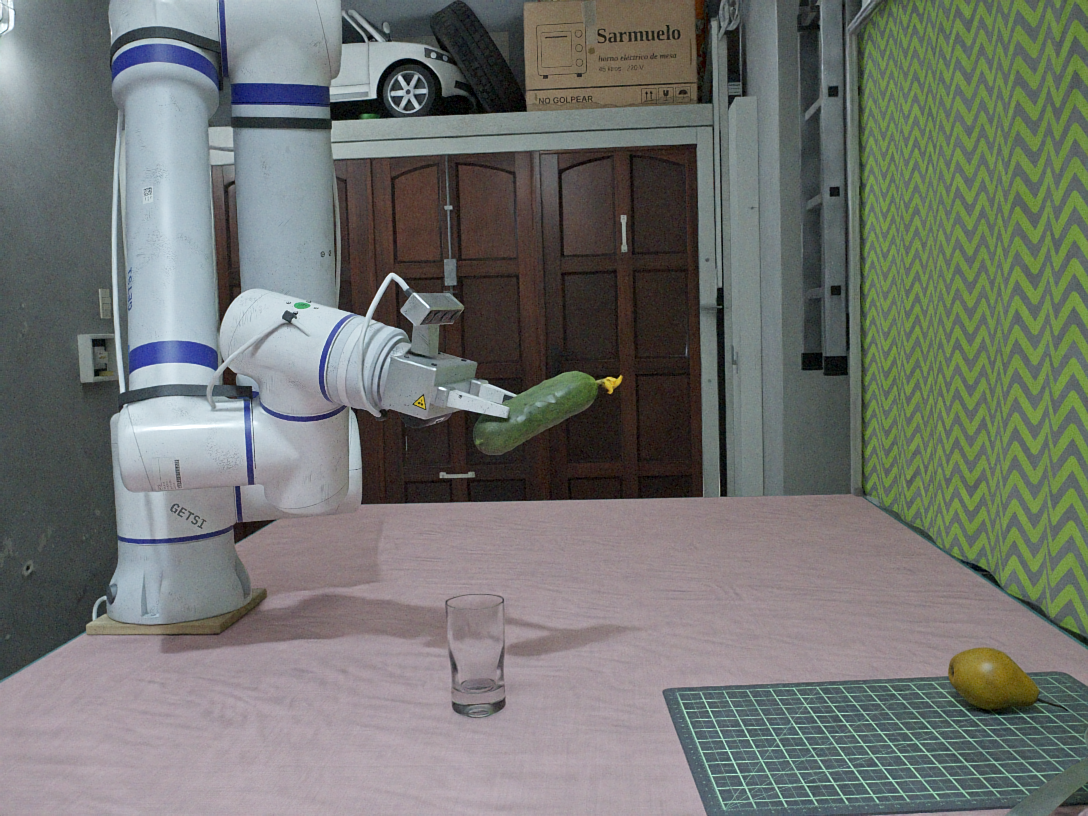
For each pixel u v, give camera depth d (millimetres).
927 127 1791
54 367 3608
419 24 4995
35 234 3507
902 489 1993
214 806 863
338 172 4294
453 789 883
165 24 1228
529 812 836
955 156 1628
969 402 1614
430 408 1026
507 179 4262
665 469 4309
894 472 2080
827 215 2880
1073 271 1233
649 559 1728
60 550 3614
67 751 987
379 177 4285
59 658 1281
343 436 1160
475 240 4292
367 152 4267
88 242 3866
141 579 1377
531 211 4255
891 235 2043
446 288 4305
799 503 2208
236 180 1361
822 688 1089
